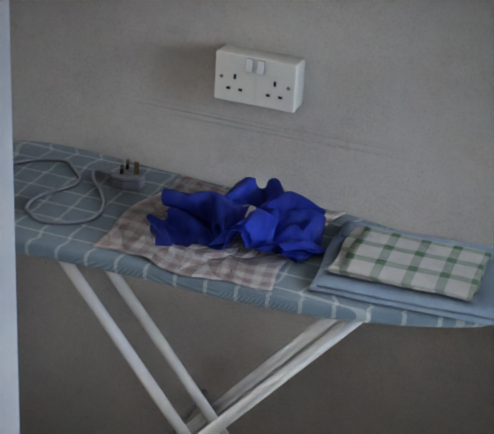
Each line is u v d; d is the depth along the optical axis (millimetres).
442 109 2234
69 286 2678
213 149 2428
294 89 2273
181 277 2083
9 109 1125
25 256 2689
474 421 2456
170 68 2393
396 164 2306
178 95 2409
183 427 2356
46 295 2709
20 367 2814
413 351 2444
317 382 2550
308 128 2340
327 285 2054
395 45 2219
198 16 2331
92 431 2812
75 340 2729
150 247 2149
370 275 2055
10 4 2463
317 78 2295
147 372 2341
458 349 2408
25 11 2457
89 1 2399
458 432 2478
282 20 2276
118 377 2726
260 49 2313
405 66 2228
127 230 2203
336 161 2346
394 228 2357
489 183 2256
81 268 2649
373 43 2232
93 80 2463
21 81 2522
